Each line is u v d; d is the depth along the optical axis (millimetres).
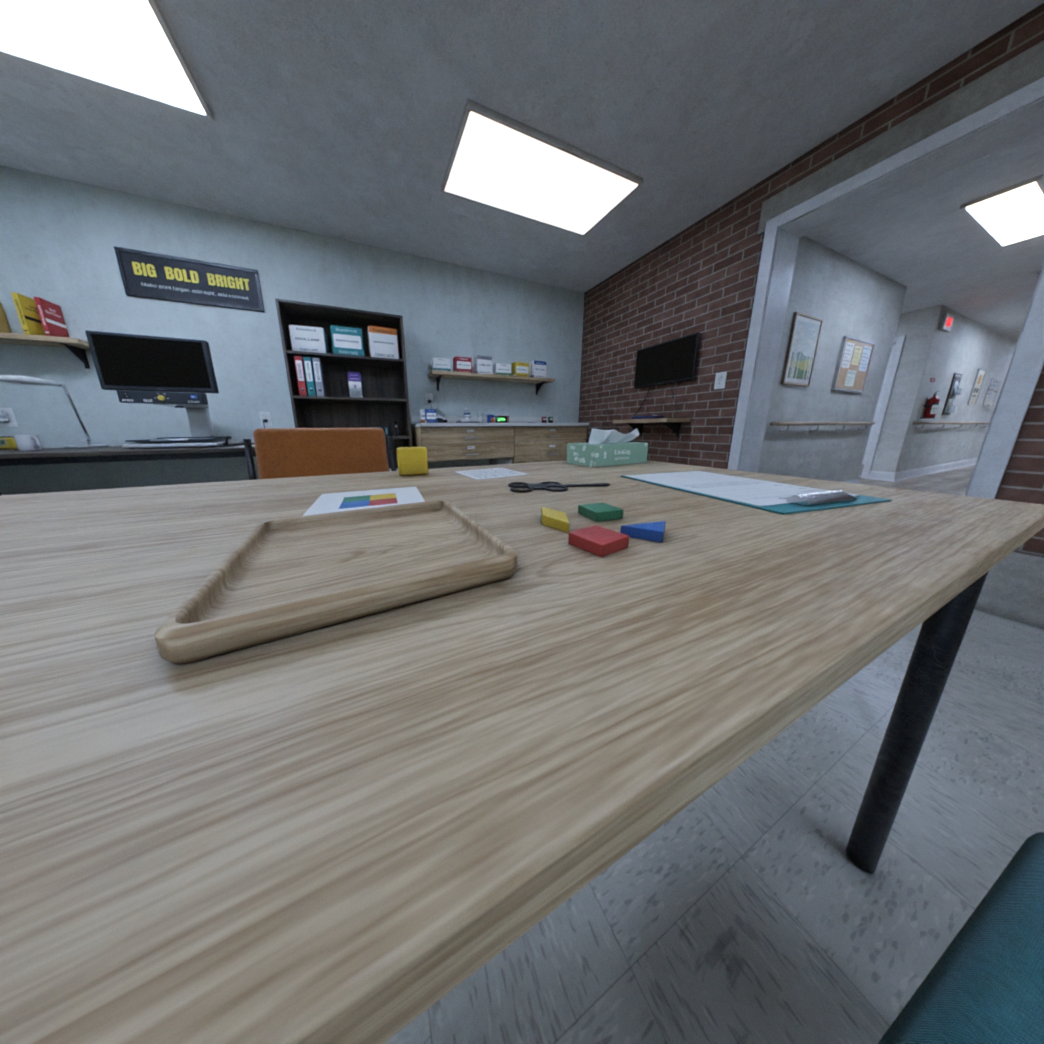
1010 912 244
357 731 111
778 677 133
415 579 186
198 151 1722
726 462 2317
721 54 1293
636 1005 443
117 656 149
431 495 503
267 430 1069
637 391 3010
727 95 1454
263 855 79
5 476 2038
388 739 108
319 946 65
